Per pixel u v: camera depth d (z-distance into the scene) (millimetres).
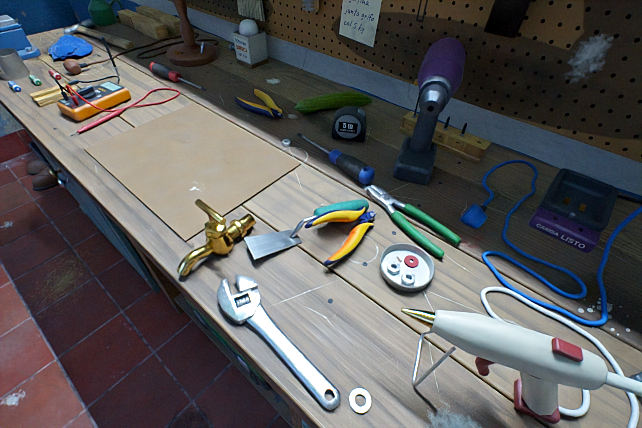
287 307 427
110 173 609
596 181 559
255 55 929
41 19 1822
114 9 1549
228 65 961
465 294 444
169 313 1332
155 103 791
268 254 471
